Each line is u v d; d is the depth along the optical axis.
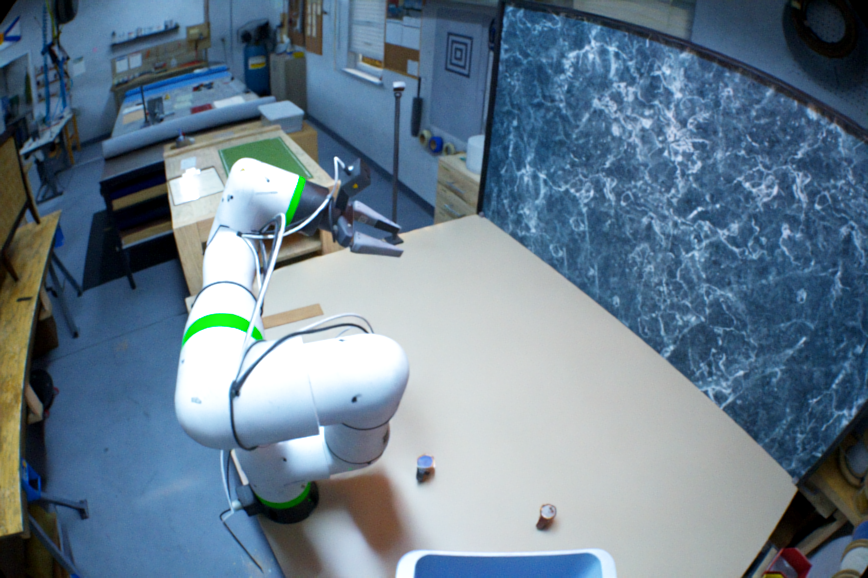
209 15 5.608
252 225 0.810
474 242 1.907
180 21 5.385
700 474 1.061
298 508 0.924
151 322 2.626
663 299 1.368
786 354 0.996
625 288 1.501
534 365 1.383
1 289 1.662
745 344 1.123
